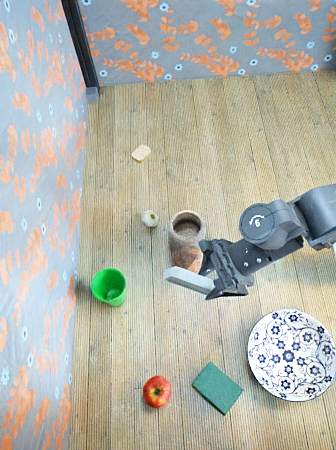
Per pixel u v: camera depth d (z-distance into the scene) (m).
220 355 0.952
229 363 0.942
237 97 1.349
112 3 1.130
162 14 1.171
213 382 0.893
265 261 0.603
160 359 0.953
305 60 1.352
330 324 0.976
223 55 1.316
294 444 0.856
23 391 0.649
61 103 1.018
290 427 0.872
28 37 0.794
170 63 1.332
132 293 1.034
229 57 1.324
